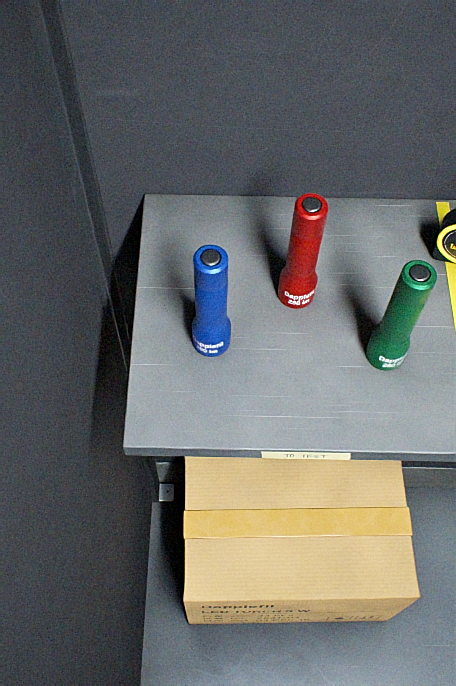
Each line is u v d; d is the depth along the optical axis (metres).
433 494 1.524
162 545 1.469
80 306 0.701
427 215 0.711
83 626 0.750
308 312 0.658
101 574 0.858
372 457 0.607
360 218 0.709
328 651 1.380
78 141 0.622
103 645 0.884
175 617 1.405
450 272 0.680
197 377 0.627
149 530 1.436
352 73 0.589
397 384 0.626
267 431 0.604
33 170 0.521
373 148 0.662
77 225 0.679
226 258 0.533
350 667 1.367
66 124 0.584
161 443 0.599
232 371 0.630
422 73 0.587
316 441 0.601
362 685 1.353
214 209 0.712
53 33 0.526
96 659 0.835
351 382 0.626
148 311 0.657
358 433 0.604
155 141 0.659
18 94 0.480
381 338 0.601
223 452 0.603
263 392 0.621
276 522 1.230
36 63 0.523
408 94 0.607
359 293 0.669
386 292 0.669
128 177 0.702
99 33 0.559
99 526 0.837
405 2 0.531
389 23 0.547
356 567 1.199
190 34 0.559
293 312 0.658
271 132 0.647
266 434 0.603
